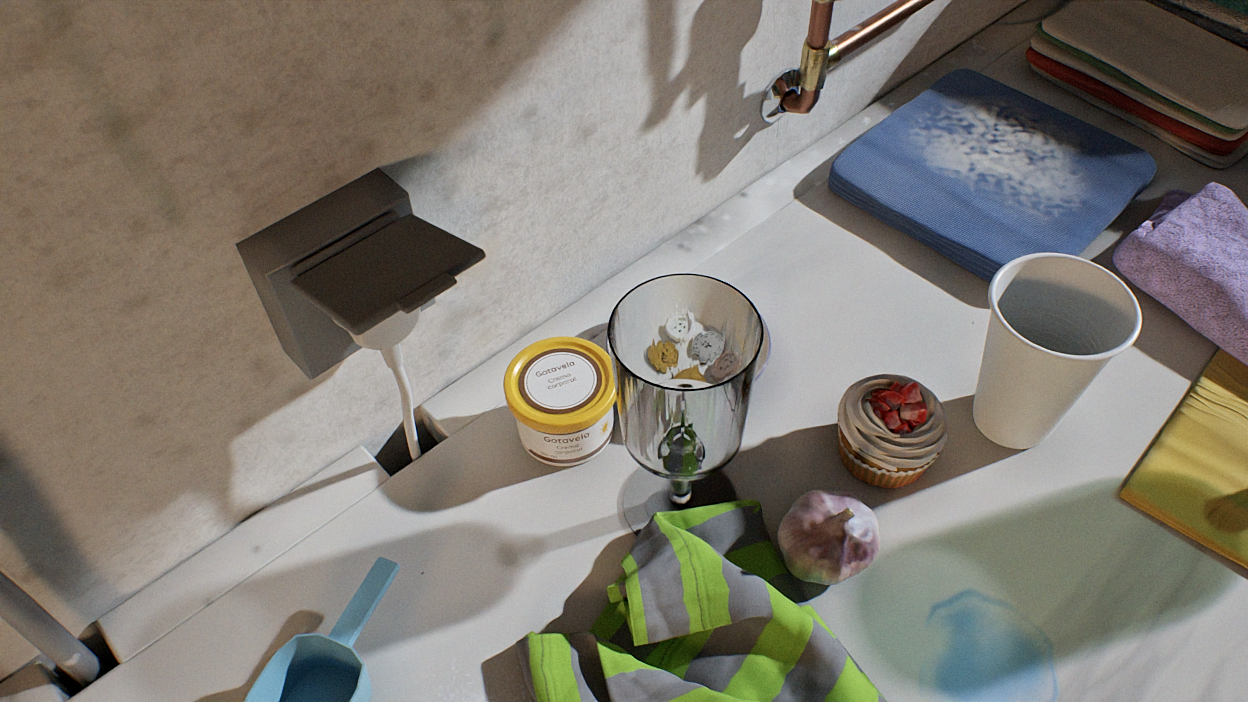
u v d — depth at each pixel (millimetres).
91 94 409
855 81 830
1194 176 795
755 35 697
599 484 630
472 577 592
